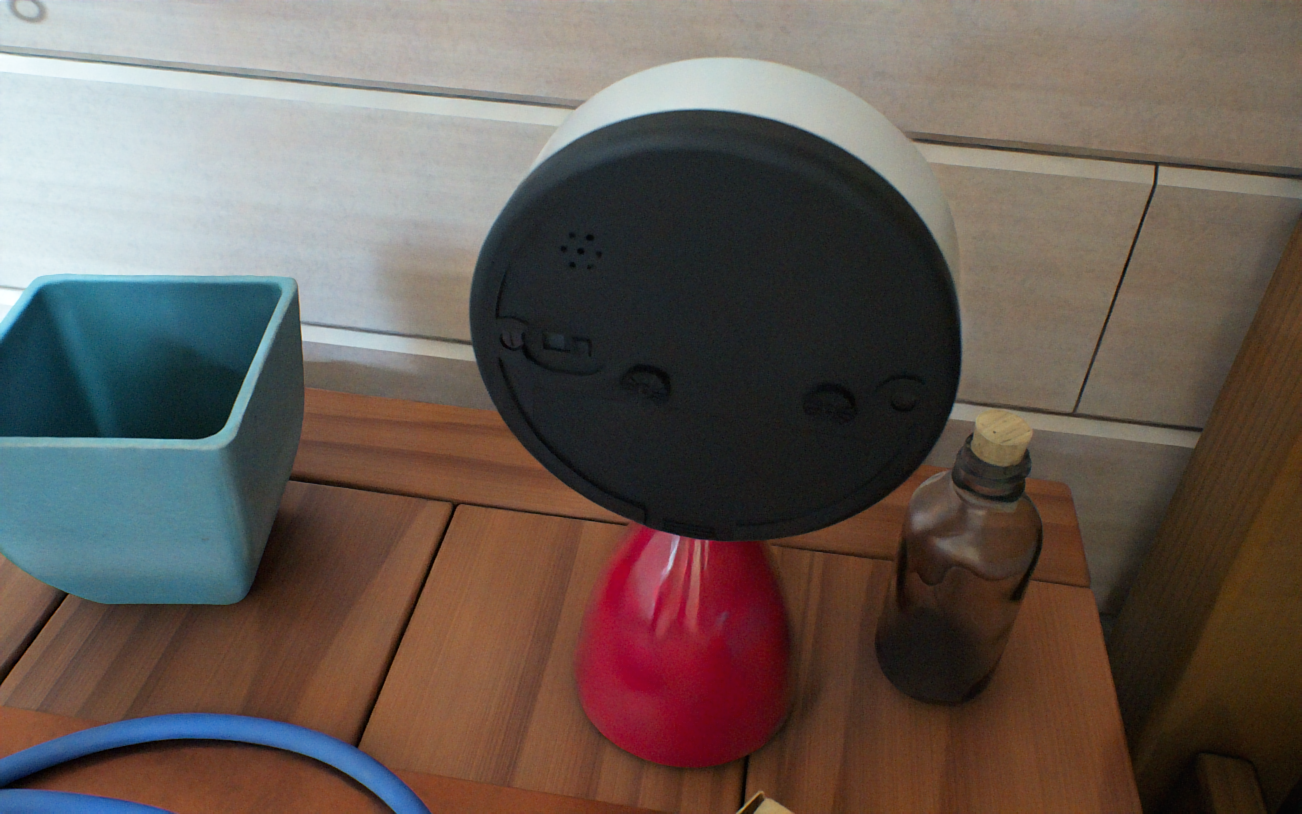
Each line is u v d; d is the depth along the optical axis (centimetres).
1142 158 40.9
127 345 38.3
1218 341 44.7
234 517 32.6
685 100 23.5
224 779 32.4
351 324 51.1
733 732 32.5
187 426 40.1
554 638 36.9
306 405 46.1
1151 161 41.5
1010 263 44.0
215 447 30.6
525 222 24.3
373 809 31.8
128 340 38.2
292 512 41.2
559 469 28.6
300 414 39.0
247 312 37.6
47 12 43.8
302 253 49.1
